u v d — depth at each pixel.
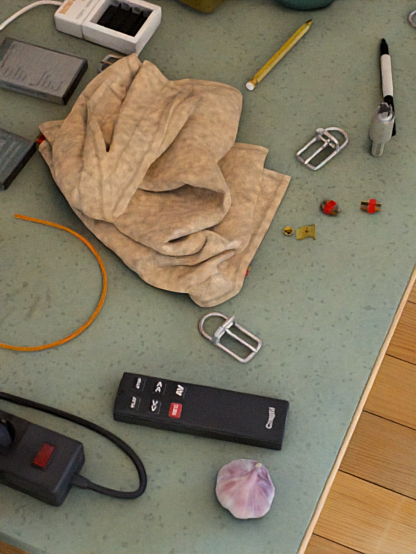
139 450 1.198
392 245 1.336
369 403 2.061
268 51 1.500
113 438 1.198
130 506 1.165
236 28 1.522
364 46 1.505
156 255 1.297
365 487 1.975
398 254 1.330
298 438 1.205
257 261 1.324
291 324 1.279
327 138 1.422
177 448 1.199
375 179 1.388
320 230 1.348
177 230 1.279
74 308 1.291
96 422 1.215
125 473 1.184
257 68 1.484
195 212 1.303
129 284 1.308
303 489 1.175
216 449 1.199
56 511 1.162
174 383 1.215
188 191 1.353
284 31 1.519
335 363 1.253
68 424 1.214
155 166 1.365
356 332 1.274
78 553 1.139
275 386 1.238
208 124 1.405
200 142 1.371
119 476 1.183
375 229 1.348
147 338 1.270
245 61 1.490
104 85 1.418
